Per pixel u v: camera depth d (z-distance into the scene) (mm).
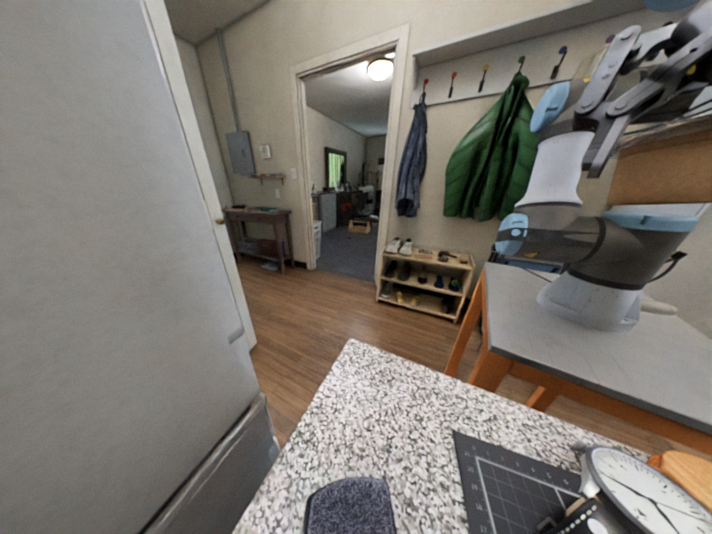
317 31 1500
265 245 2487
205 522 218
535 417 181
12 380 92
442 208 1562
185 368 164
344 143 5339
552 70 1042
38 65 83
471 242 1557
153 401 147
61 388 106
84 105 95
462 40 1044
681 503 90
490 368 335
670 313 324
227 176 2651
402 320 1629
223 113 2257
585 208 1191
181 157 133
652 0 197
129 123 109
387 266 1951
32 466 102
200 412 185
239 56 1887
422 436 169
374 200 7178
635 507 88
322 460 156
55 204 93
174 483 176
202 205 150
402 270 1734
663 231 281
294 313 1739
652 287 869
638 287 319
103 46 96
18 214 85
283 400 1049
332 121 4622
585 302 350
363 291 2065
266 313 1745
